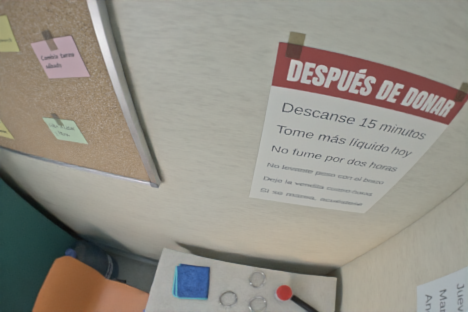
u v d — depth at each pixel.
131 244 1.349
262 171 0.507
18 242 0.953
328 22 0.251
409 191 0.477
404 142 0.368
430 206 0.512
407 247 0.589
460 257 0.375
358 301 0.774
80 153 0.558
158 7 0.269
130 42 0.314
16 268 0.921
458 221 0.412
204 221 0.794
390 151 0.392
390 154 0.398
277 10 0.252
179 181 0.605
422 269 0.496
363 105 0.330
